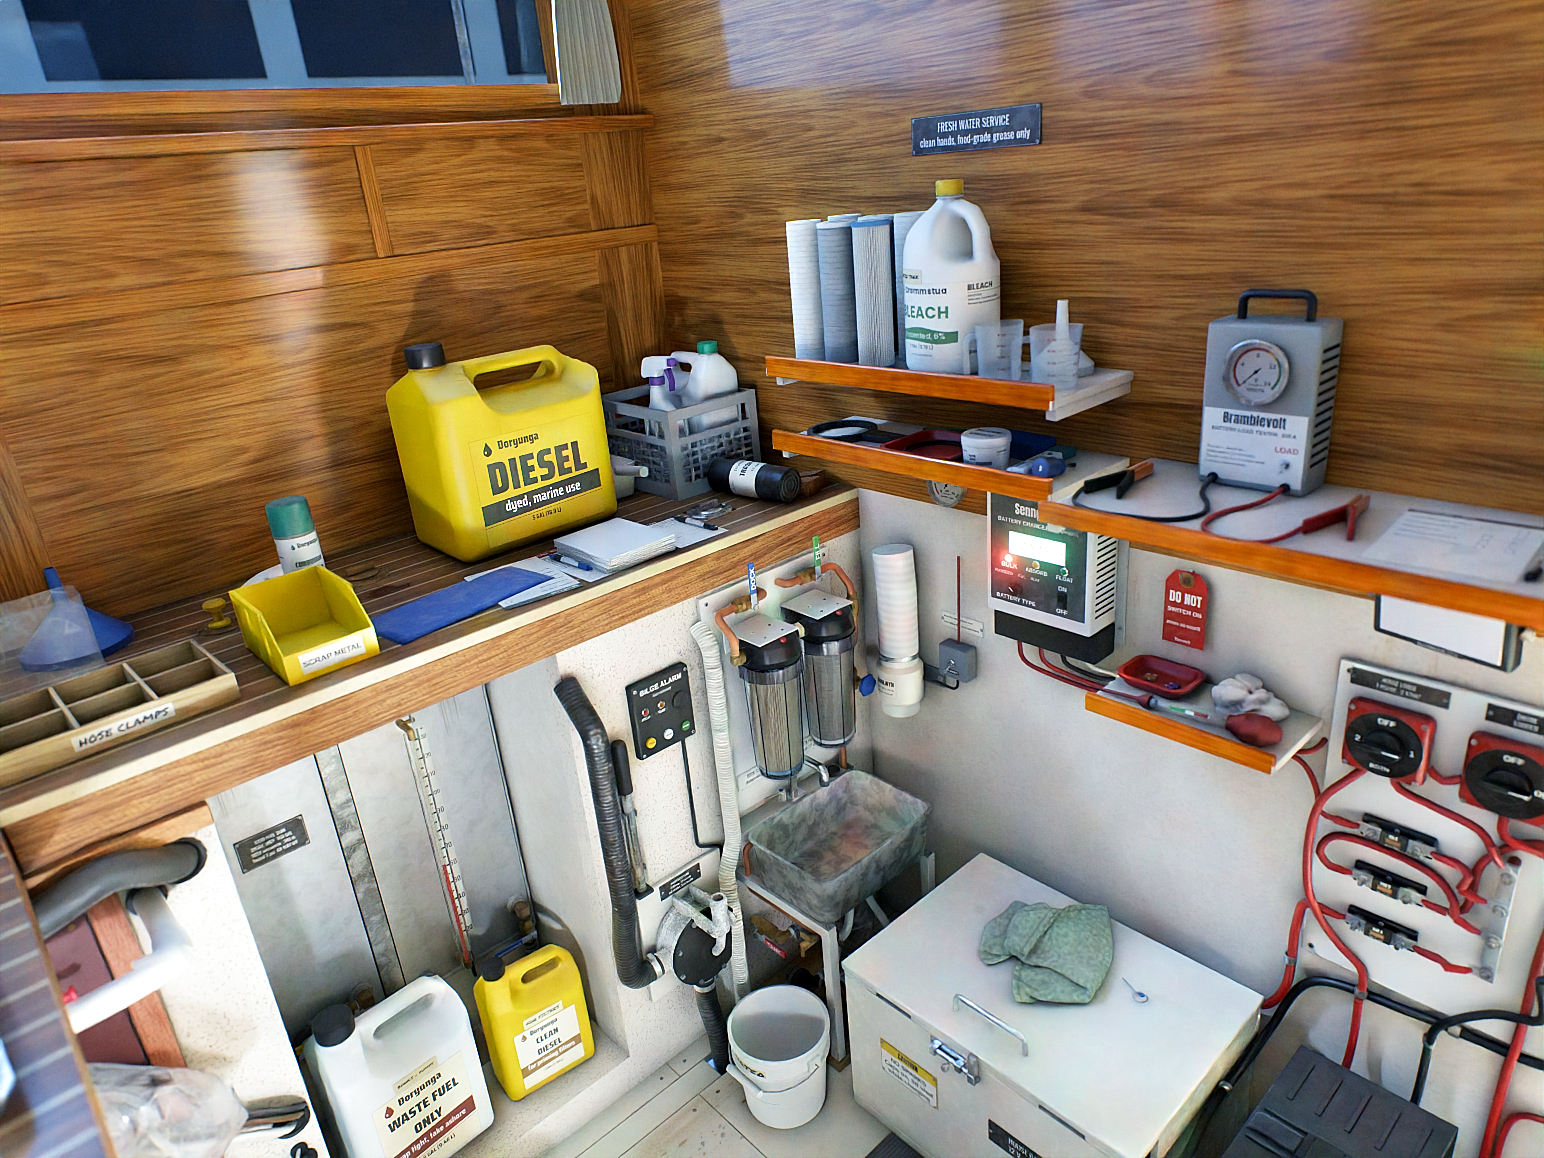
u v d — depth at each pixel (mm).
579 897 1969
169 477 1784
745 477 2078
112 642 1630
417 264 1987
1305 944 1657
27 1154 754
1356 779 1492
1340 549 1197
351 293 1923
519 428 1857
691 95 2121
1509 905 1378
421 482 1889
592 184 2213
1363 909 1560
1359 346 1332
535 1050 1938
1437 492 1318
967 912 1950
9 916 1021
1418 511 1285
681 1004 2106
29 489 1651
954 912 1953
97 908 1292
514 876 2125
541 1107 1942
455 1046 1796
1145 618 1702
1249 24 1310
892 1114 1898
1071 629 1714
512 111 2056
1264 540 1223
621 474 2136
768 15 1900
